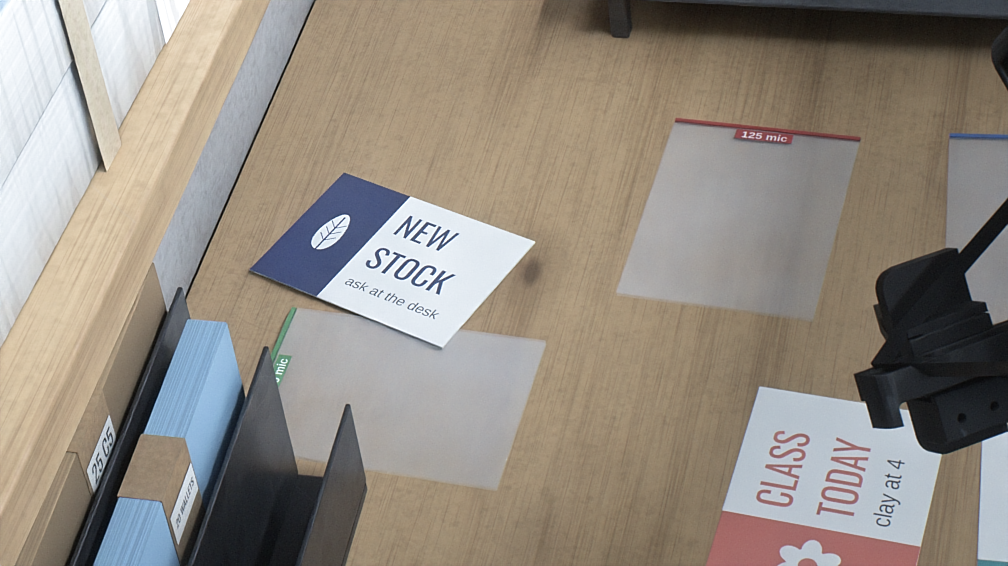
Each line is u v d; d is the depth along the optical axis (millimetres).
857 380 761
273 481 1305
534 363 1388
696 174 1477
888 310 769
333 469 1272
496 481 1328
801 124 1492
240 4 843
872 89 1503
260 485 1284
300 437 1381
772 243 1421
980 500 1253
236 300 1474
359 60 1623
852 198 1436
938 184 1430
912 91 1494
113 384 1206
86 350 735
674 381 1356
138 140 796
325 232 1500
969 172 1433
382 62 1617
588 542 1284
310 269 1477
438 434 1362
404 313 1432
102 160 792
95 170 786
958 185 1427
